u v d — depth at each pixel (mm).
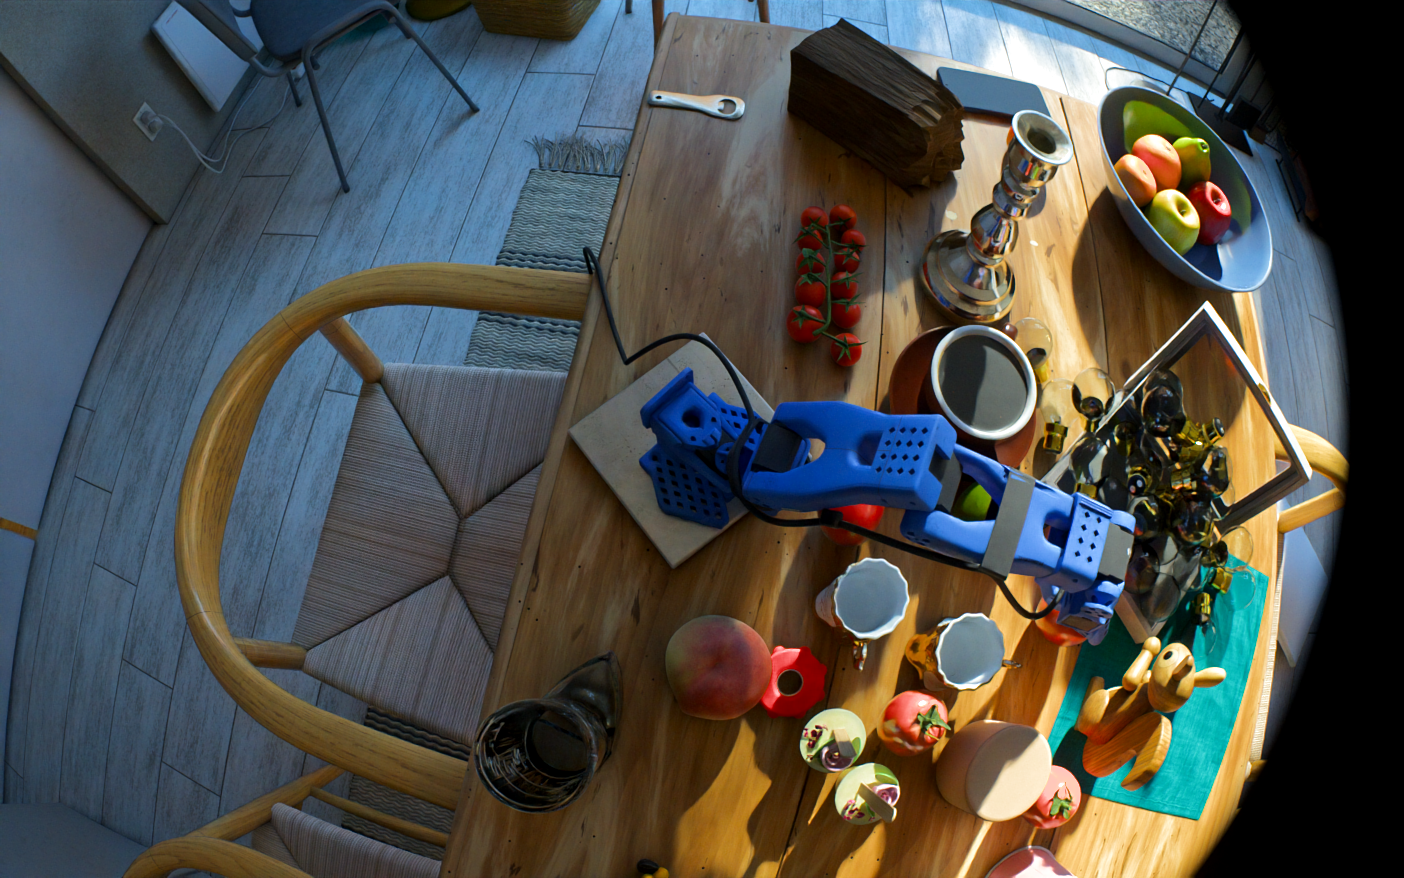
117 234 1761
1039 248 616
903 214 653
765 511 531
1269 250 471
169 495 1560
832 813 480
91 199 1616
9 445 1464
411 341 1583
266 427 1573
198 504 730
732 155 706
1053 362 574
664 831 499
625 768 523
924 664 478
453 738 846
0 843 821
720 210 684
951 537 346
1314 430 1075
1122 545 315
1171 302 566
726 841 487
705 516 554
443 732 847
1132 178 553
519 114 1777
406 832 935
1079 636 428
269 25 1458
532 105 1782
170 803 1282
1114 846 397
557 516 606
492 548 948
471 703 859
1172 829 380
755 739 515
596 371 645
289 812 835
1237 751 384
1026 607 507
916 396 579
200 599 690
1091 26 1622
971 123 682
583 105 1753
